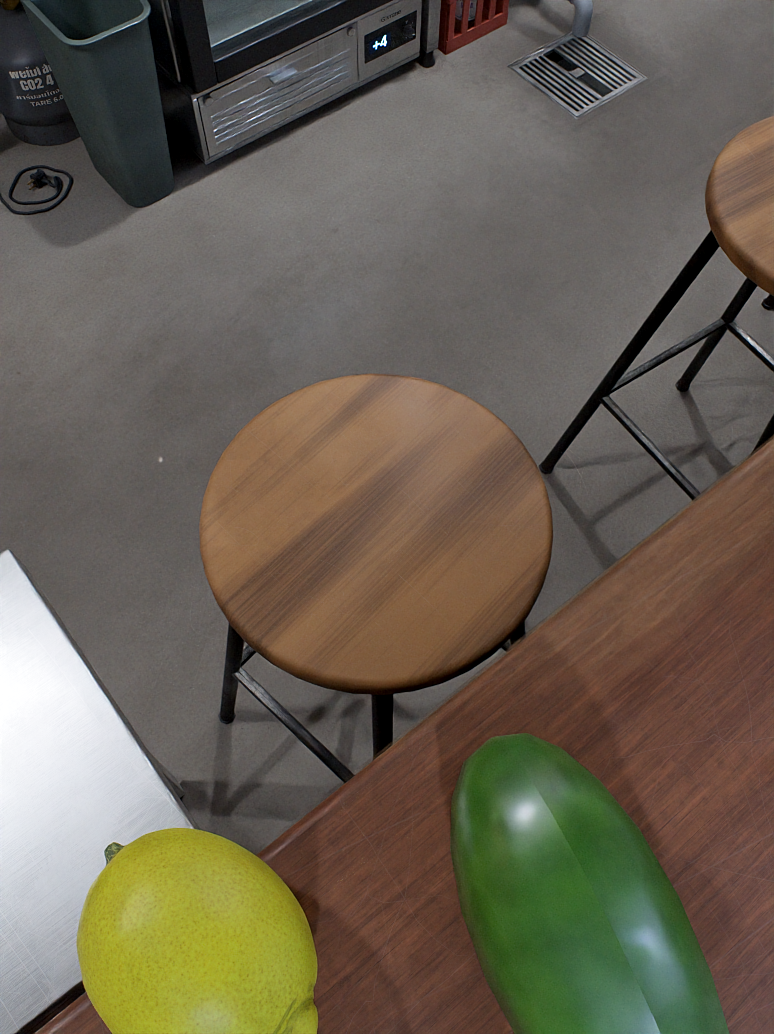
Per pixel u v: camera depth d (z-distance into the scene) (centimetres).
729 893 36.9
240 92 181.0
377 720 84.4
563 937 29.2
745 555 44.3
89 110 165.7
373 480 80.4
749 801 38.7
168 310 173.9
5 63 176.6
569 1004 28.9
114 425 161.1
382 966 35.5
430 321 173.2
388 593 75.1
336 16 181.0
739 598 43.2
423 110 202.3
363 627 73.6
